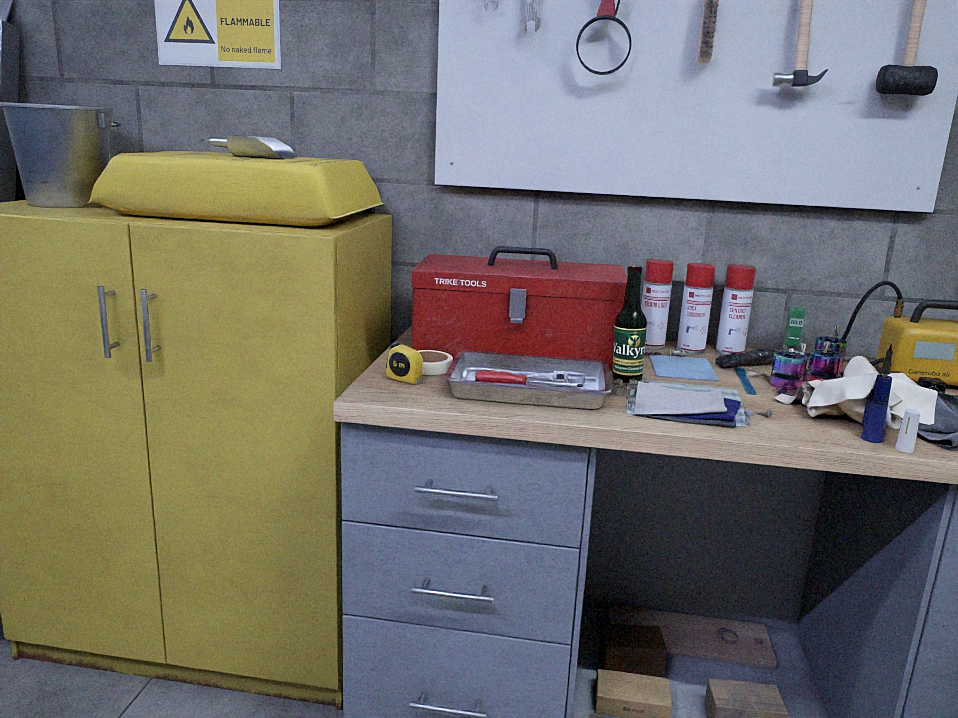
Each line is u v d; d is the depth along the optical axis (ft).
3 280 5.315
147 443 5.518
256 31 5.928
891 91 5.113
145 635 5.988
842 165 5.459
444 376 4.983
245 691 6.104
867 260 5.702
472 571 4.694
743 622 6.571
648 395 4.669
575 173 5.760
